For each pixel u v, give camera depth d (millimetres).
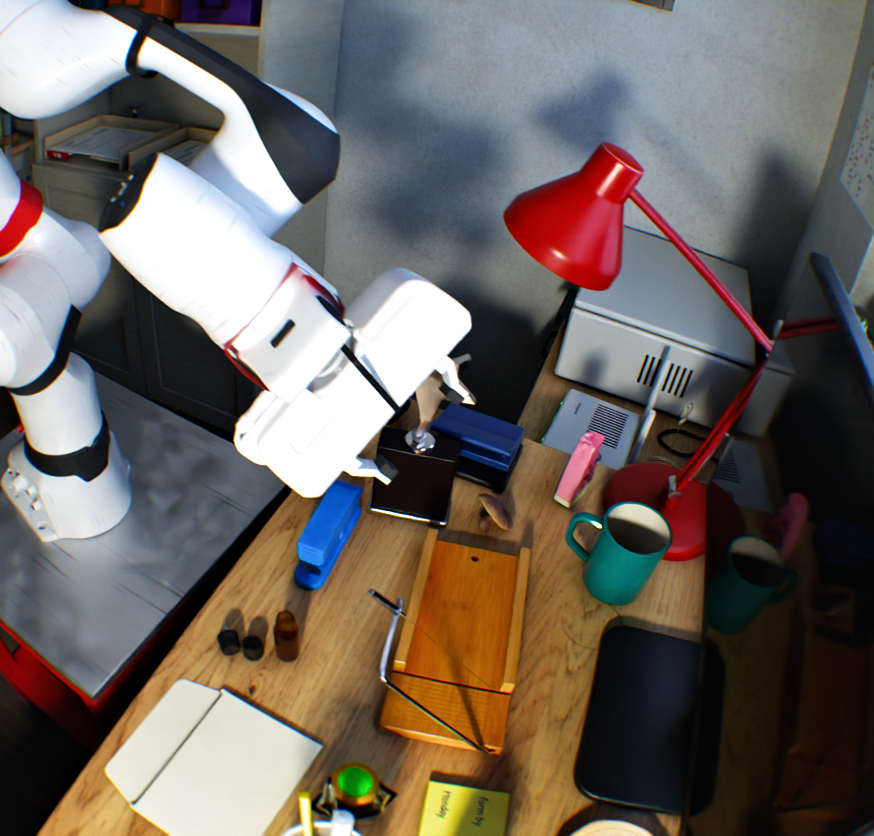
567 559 802
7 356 589
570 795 564
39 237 650
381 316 510
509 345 1809
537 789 568
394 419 925
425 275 1785
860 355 422
